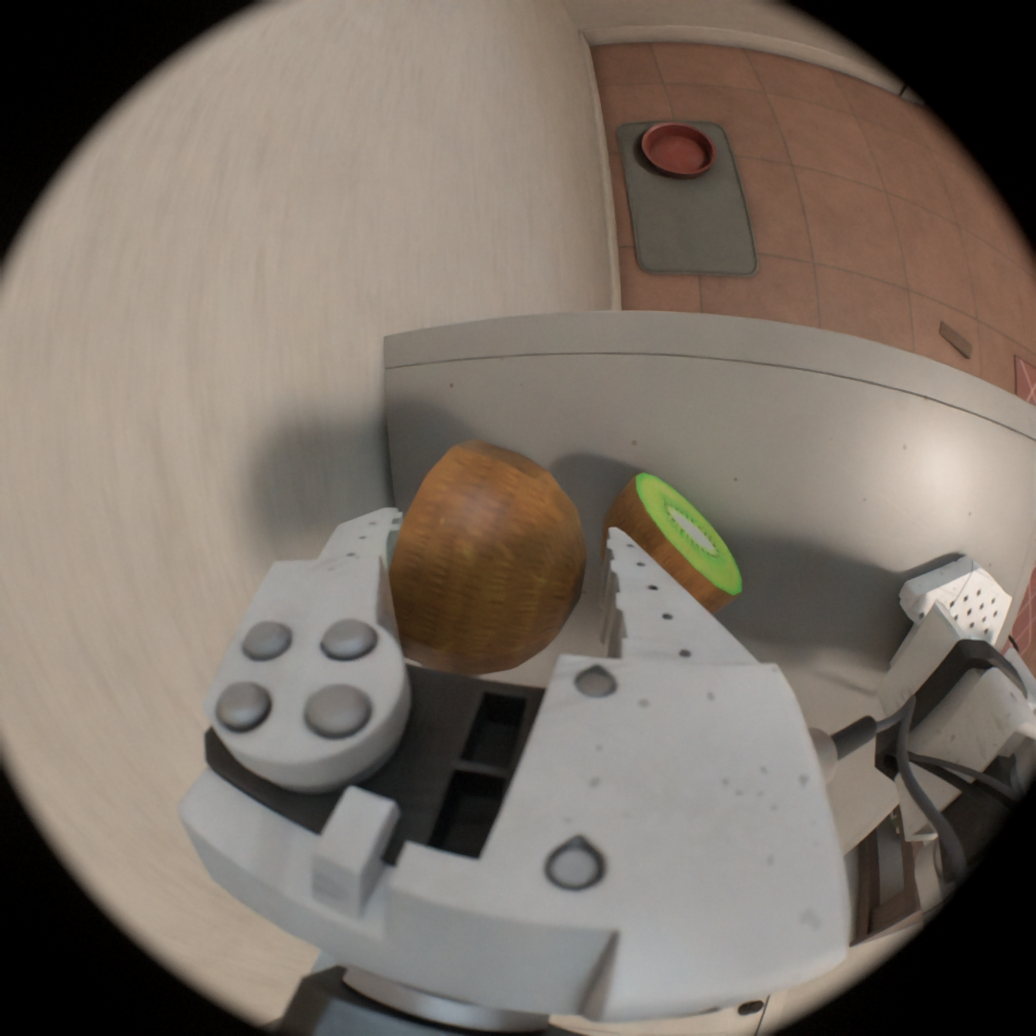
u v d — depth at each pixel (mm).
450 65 166
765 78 383
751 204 620
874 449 113
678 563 108
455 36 149
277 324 138
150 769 80
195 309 98
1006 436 69
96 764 54
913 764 58
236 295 114
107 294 59
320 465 178
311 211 133
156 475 98
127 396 81
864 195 447
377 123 142
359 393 196
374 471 216
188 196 72
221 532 129
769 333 120
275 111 82
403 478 207
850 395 112
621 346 145
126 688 80
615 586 76
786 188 557
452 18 130
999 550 82
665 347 139
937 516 103
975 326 394
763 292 699
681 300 789
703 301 768
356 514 206
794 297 668
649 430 152
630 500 122
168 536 105
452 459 79
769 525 142
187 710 106
